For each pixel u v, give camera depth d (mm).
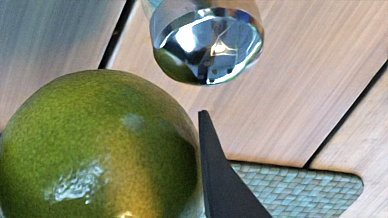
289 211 501
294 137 444
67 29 353
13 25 346
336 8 366
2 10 337
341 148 460
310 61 394
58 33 354
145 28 359
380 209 526
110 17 351
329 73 403
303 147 453
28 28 348
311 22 371
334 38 383
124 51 369
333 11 368
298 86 408
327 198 495
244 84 401
